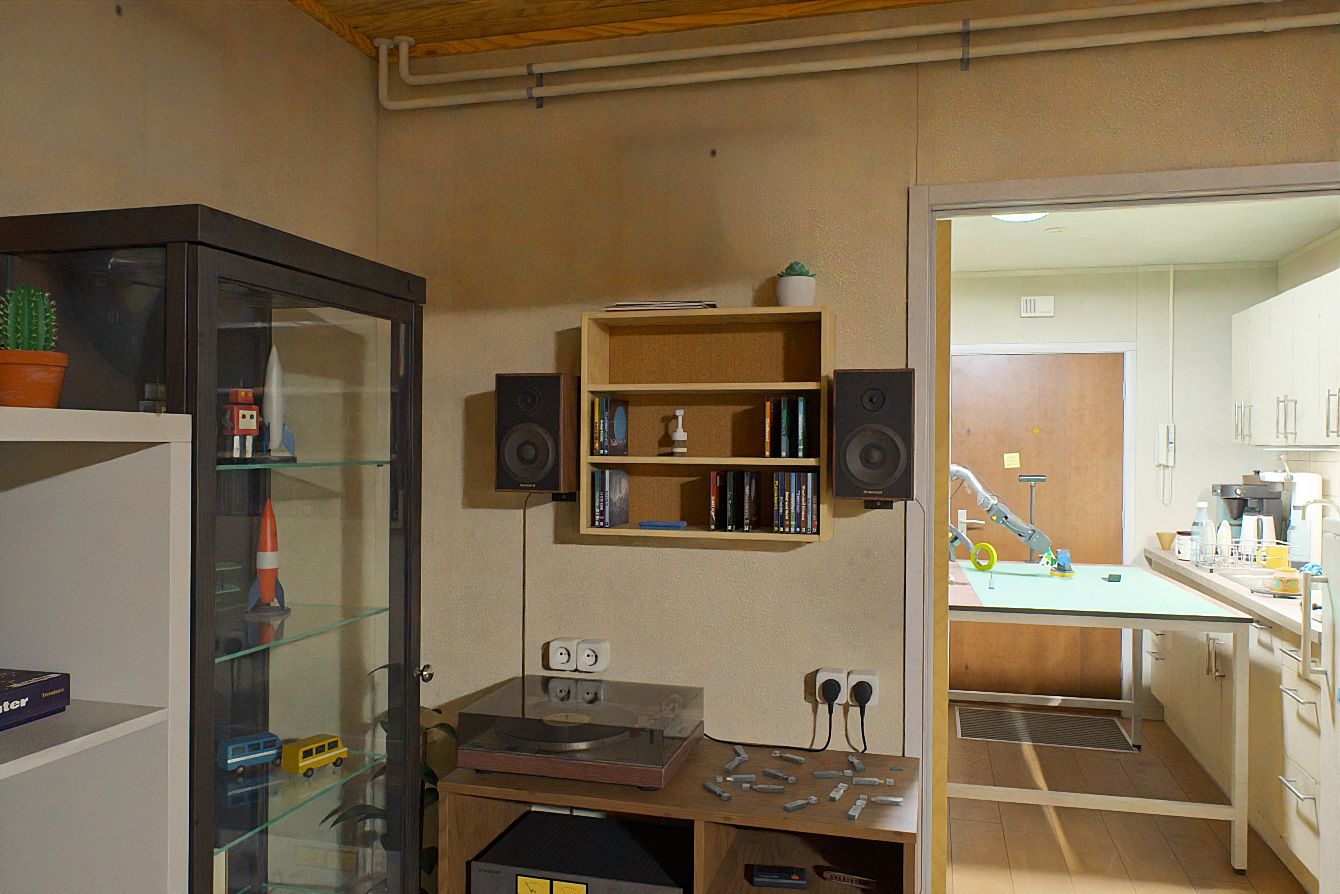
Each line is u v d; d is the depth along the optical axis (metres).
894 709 2.102
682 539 2.225
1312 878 3.138
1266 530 4.549
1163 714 5.170
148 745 1.256
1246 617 3.293
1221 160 1.938
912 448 1.882
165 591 1.249
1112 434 5.251
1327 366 3.530
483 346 2.354
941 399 2.183
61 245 1.356
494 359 2.346
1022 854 3.458
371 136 2.403
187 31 1.809
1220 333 5.101
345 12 2.207
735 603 2.192
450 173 2.377
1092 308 5.262
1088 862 3.396
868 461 1.899
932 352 2.114
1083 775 4.295
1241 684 3.304
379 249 2.428
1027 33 2.032
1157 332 5.179
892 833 1.675
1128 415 5.217
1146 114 1.973
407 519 1.838
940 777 2.184
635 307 2.076
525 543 2.315
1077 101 2.007
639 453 2.246
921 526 2.079
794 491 2.009
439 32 2.312
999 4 2.047
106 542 1.273
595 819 2.168
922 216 2.078
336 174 2.263
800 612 2.154
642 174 2.250
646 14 2.206
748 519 2.034
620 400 2.191
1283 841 3.398
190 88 1.818
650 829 2.114
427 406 2.393
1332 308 3.489
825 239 2.141
